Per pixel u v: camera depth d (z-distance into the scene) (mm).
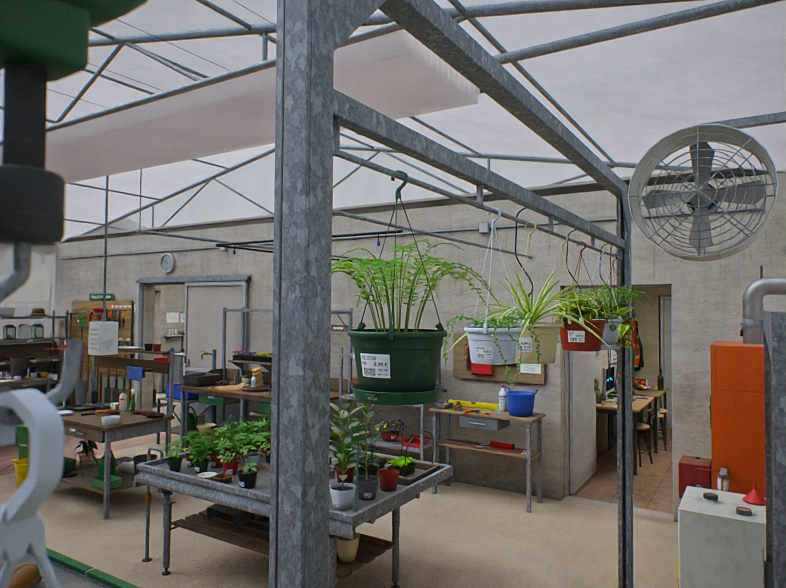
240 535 3935
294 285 805
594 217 5562
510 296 5985
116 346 5025
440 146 1175
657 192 2277
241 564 4206
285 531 800
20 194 166
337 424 7113
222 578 3988
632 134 4456
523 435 5865
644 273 5310
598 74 3302
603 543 4628
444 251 6407
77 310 10138
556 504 5541
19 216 166
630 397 2791
